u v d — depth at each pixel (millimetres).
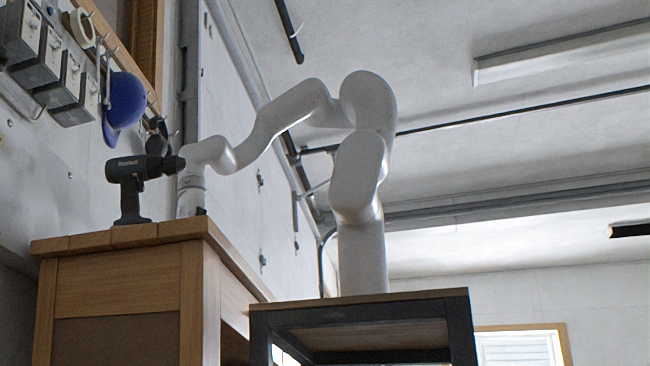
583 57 3501
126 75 1921
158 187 2319
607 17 3308
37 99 1571
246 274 1320
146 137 2255
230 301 1259
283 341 1272
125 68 2088
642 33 3291
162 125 2249
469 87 3969
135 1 2452
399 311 1039
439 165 4947
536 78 3832
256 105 3766
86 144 1815
